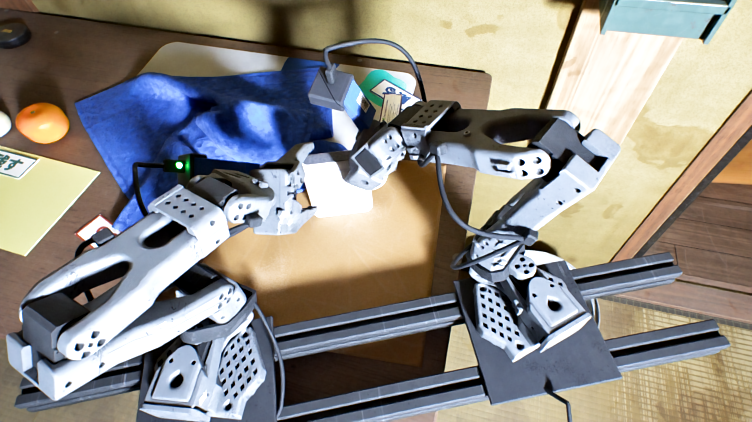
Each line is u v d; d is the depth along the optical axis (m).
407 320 0.497
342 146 0.684
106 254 0.313
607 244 1.124
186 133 0.695
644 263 0.528
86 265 0.306
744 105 0.730
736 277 1.316
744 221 1.424
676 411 1.117
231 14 0.836
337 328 0.500
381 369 0.497
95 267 0.308
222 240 0.356
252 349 0.461
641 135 0.831
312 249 0.589
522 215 0.346
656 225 1.013
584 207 1.032
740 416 1.108
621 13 0.555
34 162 0.691
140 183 0.659
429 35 0.769
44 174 0.679
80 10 0.923
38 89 0.797
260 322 0.495
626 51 0.686
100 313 0.280
